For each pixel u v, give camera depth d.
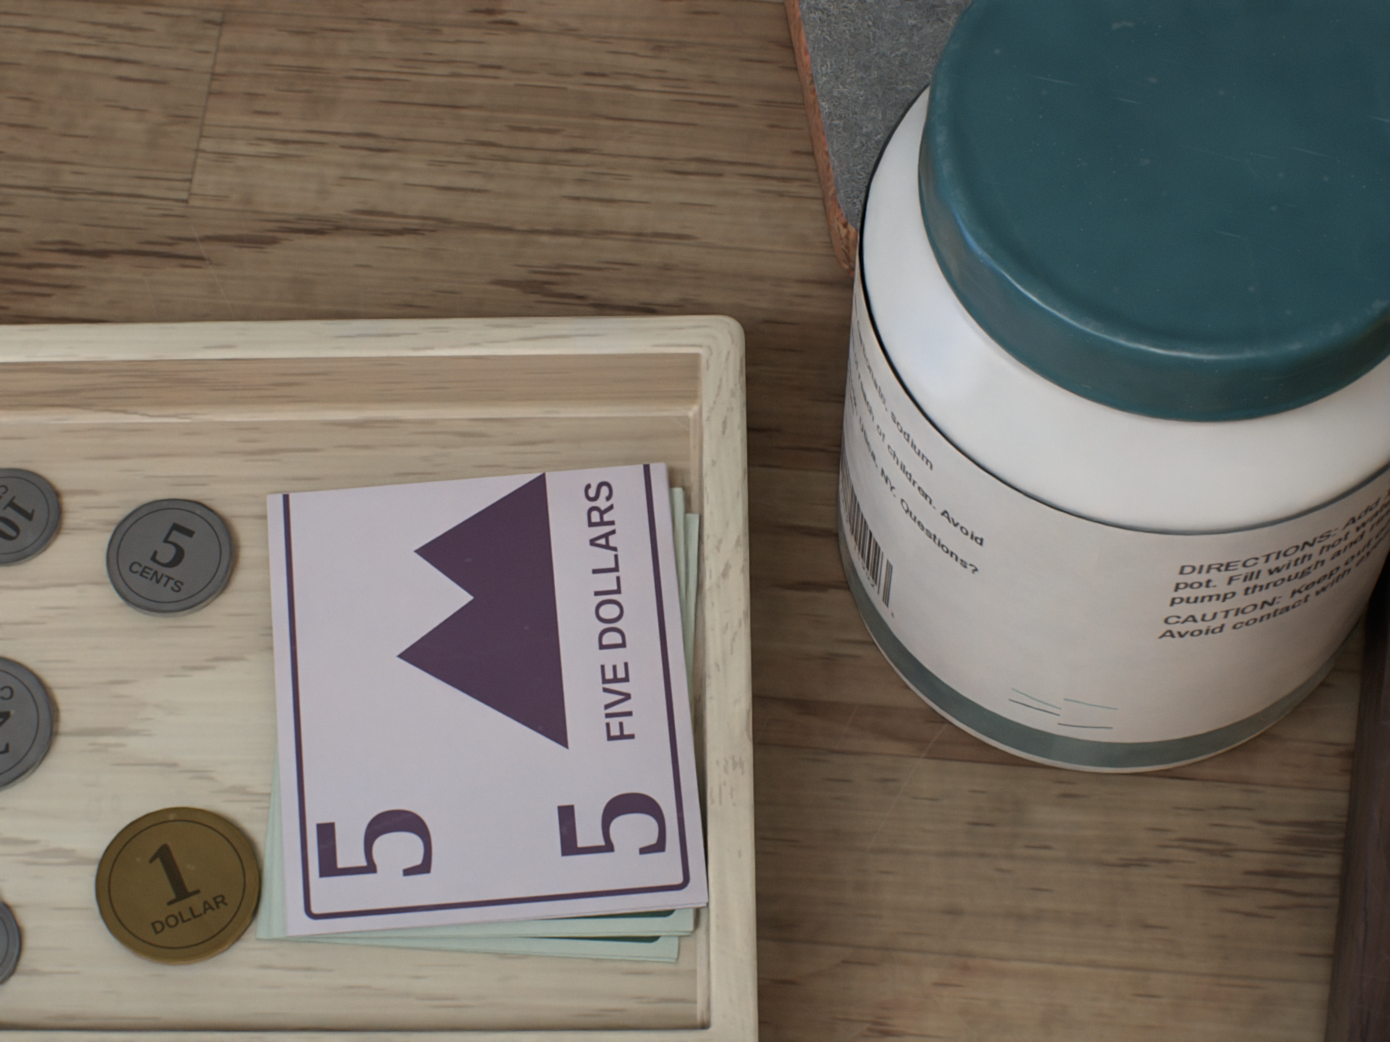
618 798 0.567
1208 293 0.464
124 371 0.588
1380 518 0.513
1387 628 0.559
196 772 0.573
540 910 0.559
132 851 0.565
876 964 0.565
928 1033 0.560
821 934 0.567
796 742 0.582
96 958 0.559
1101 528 0.490
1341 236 0.468
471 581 0.583
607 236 0.623
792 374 0.611
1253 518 0.488
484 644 0.579
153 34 0.642
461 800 0.567
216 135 0.632
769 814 0.576
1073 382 0.473
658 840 0.564
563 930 0.559
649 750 0.571
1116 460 0.484
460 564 0.585
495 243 0.622
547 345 0.584
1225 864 0.572
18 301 0.618
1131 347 0.461
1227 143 0.474
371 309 0.617
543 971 0.558
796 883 0.571
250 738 0.576
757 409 0.608
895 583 0.551
